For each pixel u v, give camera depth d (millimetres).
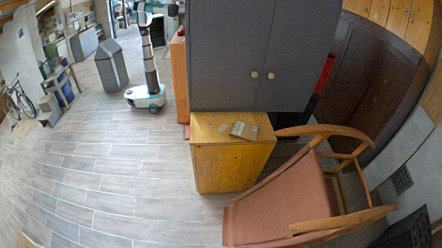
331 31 625
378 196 1217
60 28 3428
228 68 787
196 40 668
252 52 730
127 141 1656
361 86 1189
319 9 546
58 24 3258
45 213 820
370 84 1062
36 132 1525
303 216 567
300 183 664
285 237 617
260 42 692
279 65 786
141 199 1237
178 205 1246
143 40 1439
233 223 1079
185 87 1547
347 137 1439
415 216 436
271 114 1632
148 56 1576
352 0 947
